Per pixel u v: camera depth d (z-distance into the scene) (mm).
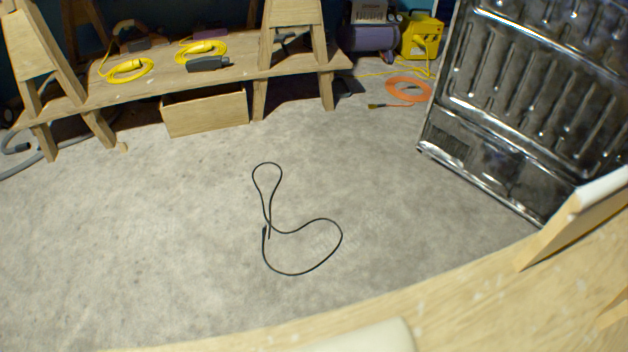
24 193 984
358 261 911
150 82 1135
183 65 1240
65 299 716
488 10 768
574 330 273
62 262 802
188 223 971
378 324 286
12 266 745
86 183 1058
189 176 1120
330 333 287
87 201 995
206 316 757
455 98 1015
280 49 1374
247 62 1259
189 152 1215
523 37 726
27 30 719
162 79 1151
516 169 960
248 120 1353
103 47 1482
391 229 999
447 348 274
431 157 1248
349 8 1633
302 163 1200
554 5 612
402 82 1719
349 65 1287
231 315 767
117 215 965
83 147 1210
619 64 546
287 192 1092
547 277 329
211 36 1466
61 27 1283
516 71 795
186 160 1181
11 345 559
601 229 383
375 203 1075
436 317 299
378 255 928
